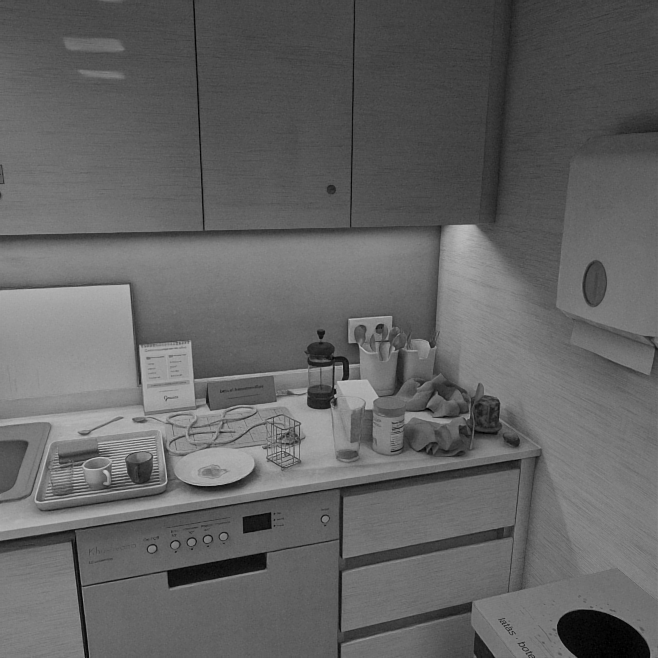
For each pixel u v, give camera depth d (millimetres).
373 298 2032
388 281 2033
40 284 1704
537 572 1663
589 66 1345
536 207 1556
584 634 1202
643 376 1262
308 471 1473
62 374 1768
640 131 1225
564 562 1550
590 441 1427
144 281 1789
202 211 1494
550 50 1463
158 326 1835
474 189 1684
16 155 1323
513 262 1667
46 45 1290
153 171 1417
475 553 1654
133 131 1383
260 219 1522
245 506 1398
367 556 1605
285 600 1498
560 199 1467
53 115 1326
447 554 1624
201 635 1449
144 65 1356
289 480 1430
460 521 1610
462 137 1634
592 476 1429
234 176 1476
